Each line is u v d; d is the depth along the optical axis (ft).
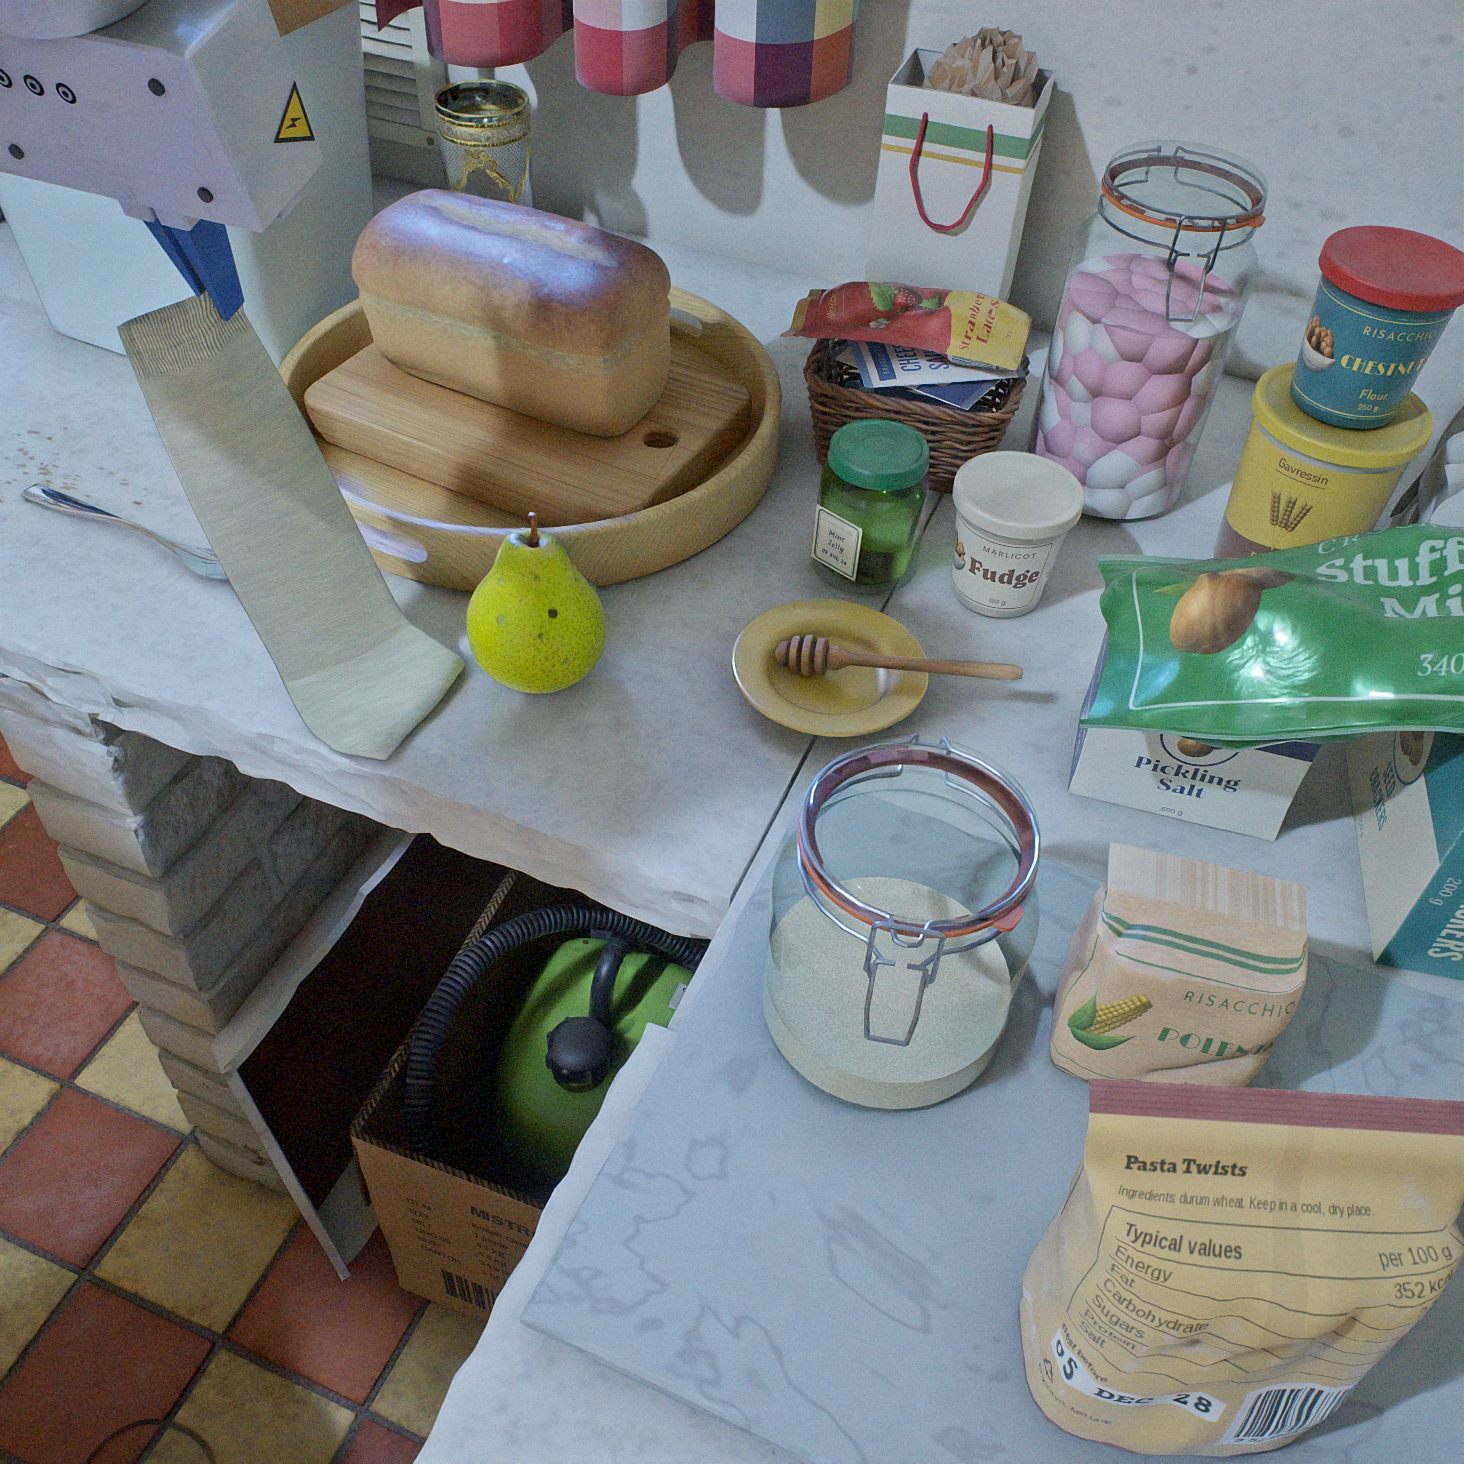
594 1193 1.814
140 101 1.632
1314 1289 1.325
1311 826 2.397
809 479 3.063
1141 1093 1.334
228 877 3.540
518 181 3.319
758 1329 1.699
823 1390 1.652
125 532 2.833
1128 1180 1.355
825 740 2.498
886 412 2.899
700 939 4.519
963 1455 1.607
